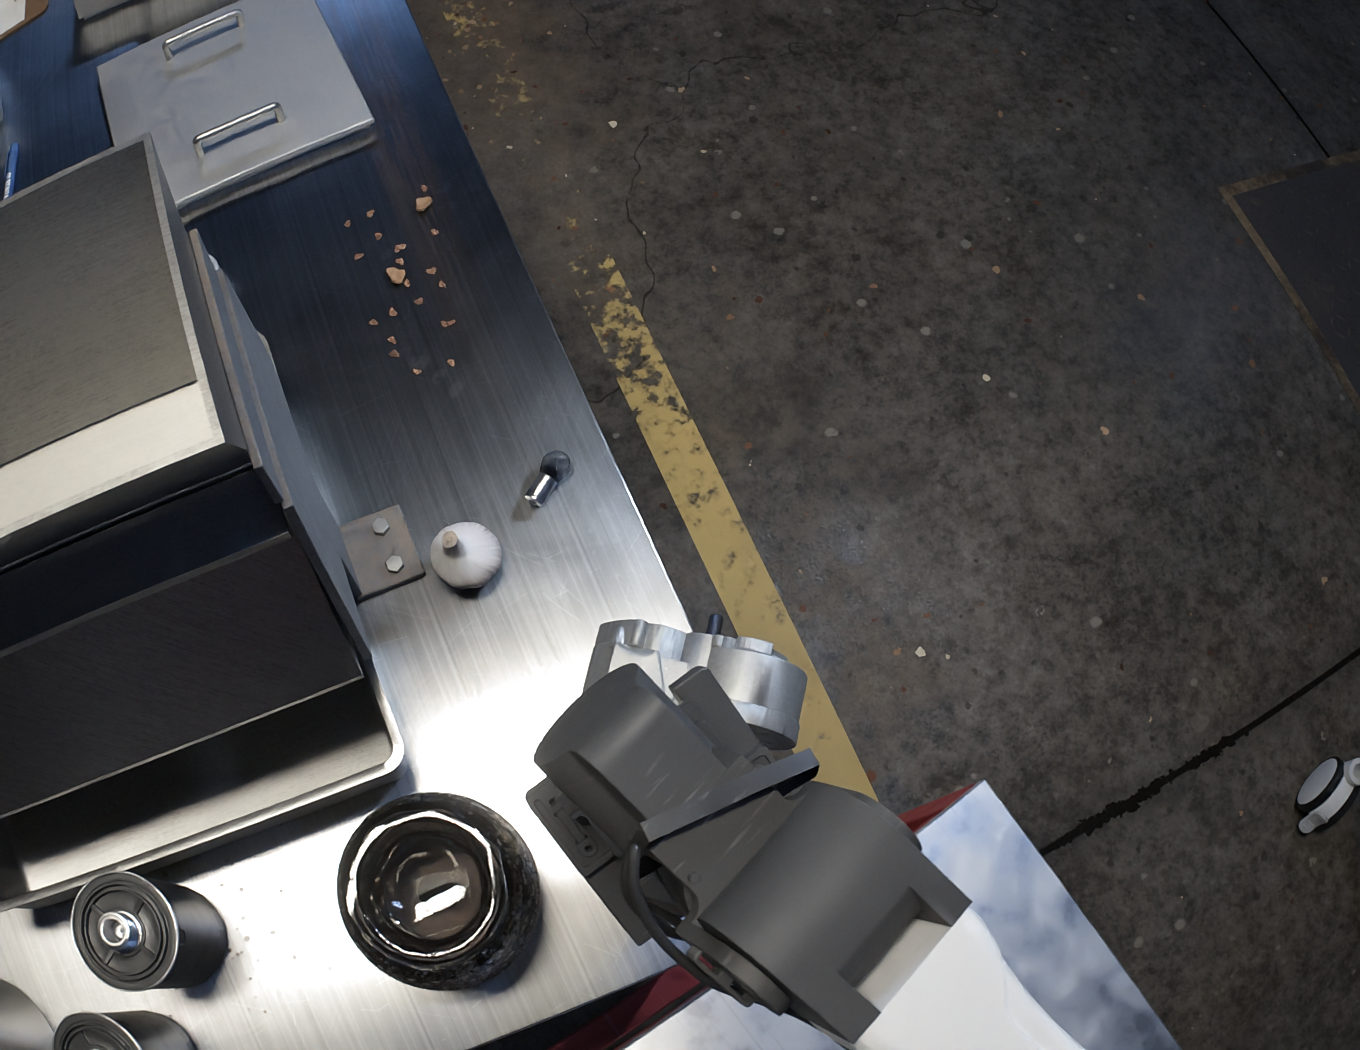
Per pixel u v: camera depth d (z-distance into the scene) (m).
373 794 0.782
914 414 1.791
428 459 0.875
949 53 2.089
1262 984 1.508
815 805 0.398
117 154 0.477
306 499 0.630
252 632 0.624
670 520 1.690
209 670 0.625
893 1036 0.367
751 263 1.862
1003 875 0.883
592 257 1.838
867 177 1.951
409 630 0.826
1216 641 1.703
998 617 1.684
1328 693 1.690
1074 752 1.619
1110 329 1.890
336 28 1.026
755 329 1.818
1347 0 2.434
